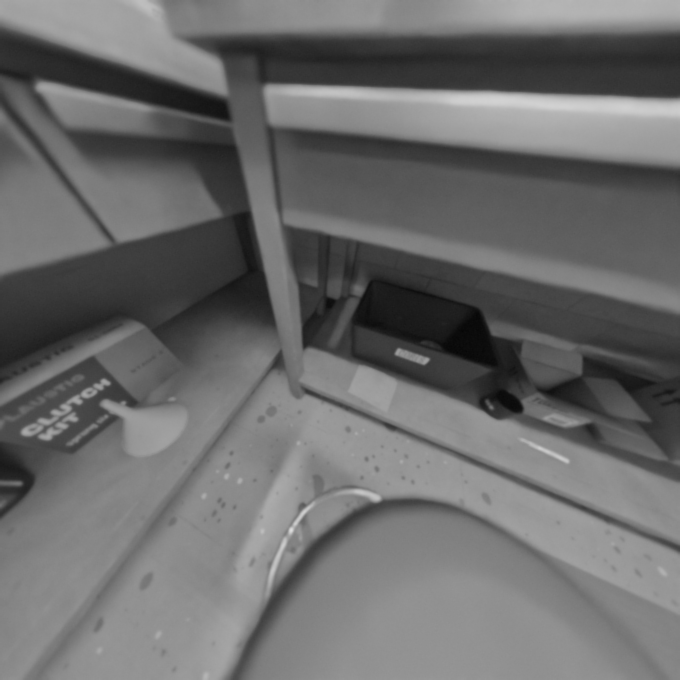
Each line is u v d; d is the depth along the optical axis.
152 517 0.412
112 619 0.417
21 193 0.160
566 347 0.901
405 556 0.128
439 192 0.190
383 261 0.949
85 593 0.330
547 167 0.155
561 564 0.535
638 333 0.759
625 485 0.525
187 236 0.831
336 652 0.100
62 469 0.444
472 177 0.174
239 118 0.210
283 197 0.251
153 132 0.206
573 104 0.120
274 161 0.235
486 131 0.139
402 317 0.872
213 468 0.623
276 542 0.519
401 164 0.186
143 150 0.220
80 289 0.587
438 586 0.118
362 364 0.748
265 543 0.516
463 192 0.183
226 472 0.619
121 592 0.442
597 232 0.169
